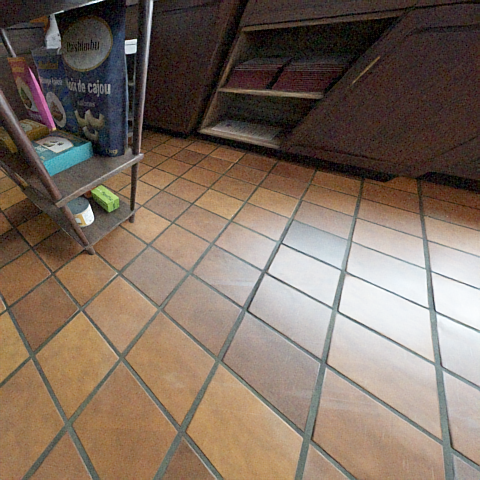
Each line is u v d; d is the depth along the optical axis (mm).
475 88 552
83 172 410
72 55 317
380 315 486
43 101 550
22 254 728
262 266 611
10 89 1451
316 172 958
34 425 394
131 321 524
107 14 248
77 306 567
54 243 753
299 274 582
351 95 717
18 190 1060
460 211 707
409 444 339
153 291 580
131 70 1495
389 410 371
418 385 391
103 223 671
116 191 978
